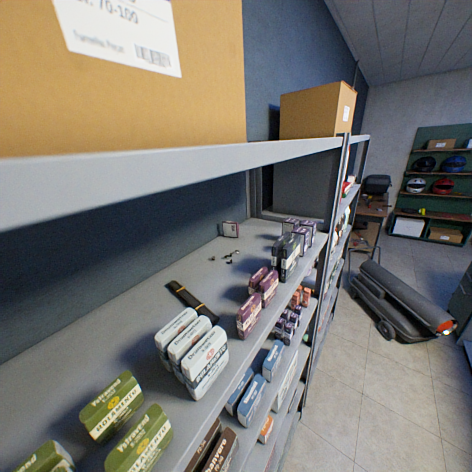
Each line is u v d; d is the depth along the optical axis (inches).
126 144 7.12
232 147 7.94
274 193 40.73
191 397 11.97
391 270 115.28
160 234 24.15
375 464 47.90
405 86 128.88
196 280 22.51
